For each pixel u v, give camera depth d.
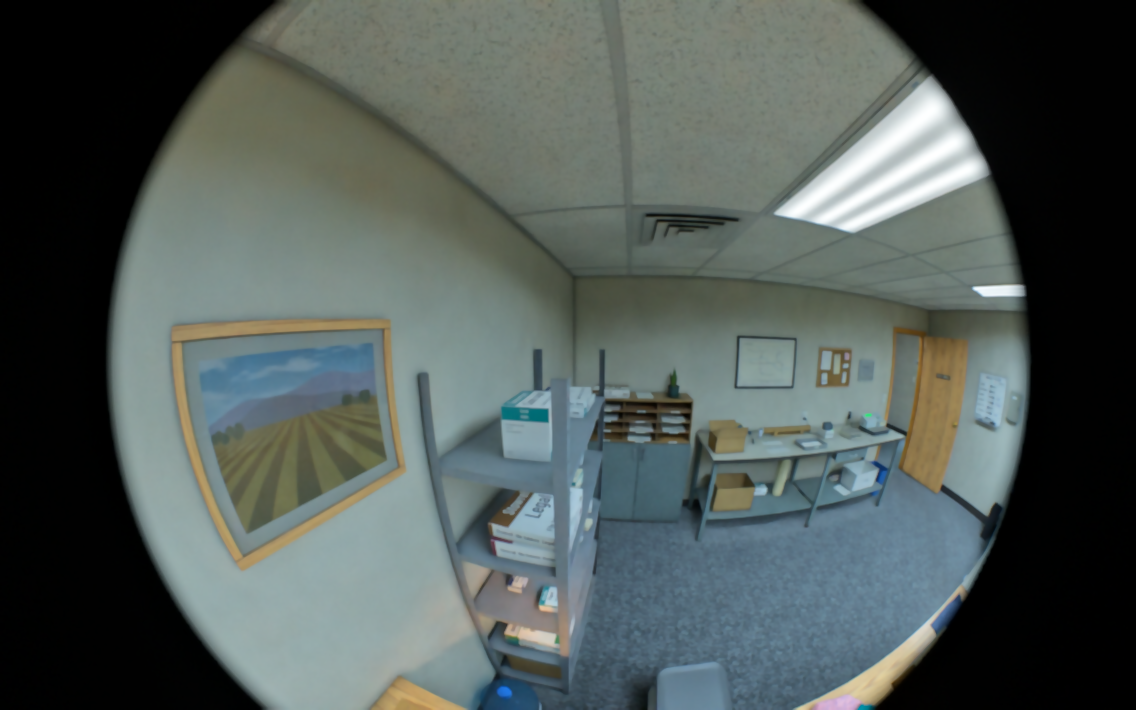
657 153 0.670
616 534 2.367
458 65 0.316
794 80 0.236
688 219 1.107
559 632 0.703
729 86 0.336
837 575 1.098
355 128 0.354
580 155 0.712
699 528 2.121
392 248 0.567
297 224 0.304
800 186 0.630
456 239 0.832
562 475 0.625
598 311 2.724
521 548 0.730
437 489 0.716
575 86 0.417
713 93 0.374
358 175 0.413
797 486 2.261
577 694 0.785
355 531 0.426
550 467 0.732
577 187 0.928
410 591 0.538
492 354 1.134
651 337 2.642
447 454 0.780
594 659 1.049
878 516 1.443
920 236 0.480
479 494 0.998
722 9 0.141
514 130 0.575
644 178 0.833
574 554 0.778
